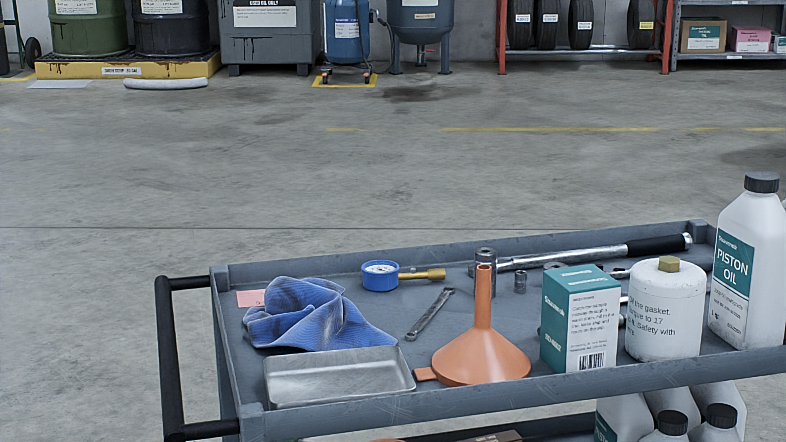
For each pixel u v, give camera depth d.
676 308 1.234
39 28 8.138
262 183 4.980
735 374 1.241
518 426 1.739
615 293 1.216
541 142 5.663
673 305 1.233
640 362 1.279
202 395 2.970
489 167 5.201
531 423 1.744
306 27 7.437
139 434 2.768
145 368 3.136
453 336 1.356
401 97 6.823
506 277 1.550
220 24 7.458
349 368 1.267
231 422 1.107
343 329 1.343
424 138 5.777
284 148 5.604
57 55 7.607
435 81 7.325
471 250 1.609
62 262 3.999
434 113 6.365
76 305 3.599
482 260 1.452
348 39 7.181
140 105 6.681
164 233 4.306
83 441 2.737
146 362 3.174
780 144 5.564
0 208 4.654
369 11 7.336
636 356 1.279
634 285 1.261
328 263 1.558
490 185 4.905
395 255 1.581
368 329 1.333
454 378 1.218
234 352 1.319
